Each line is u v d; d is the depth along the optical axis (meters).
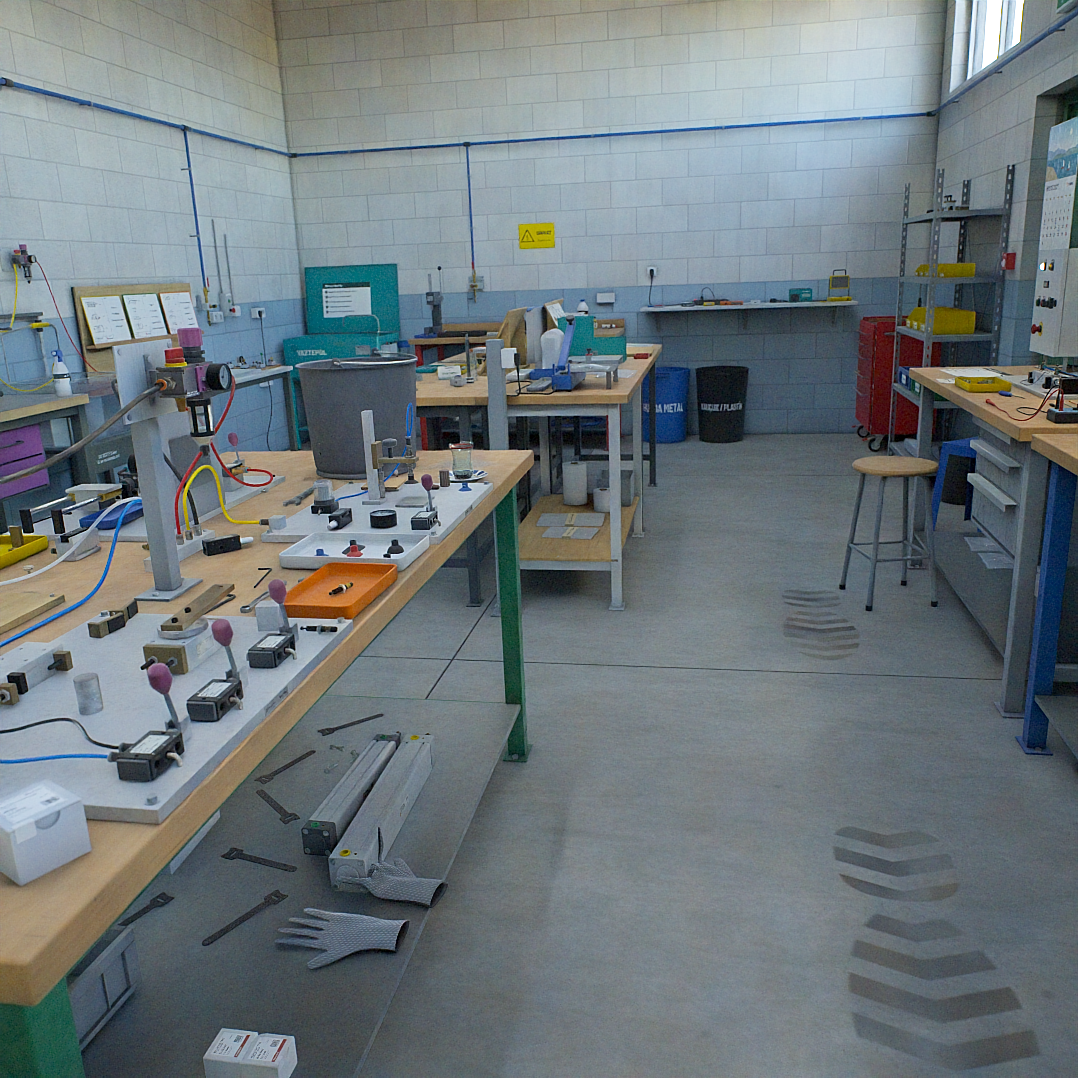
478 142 7.471
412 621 3.854
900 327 6.245
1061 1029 1.707
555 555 3.932
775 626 3.649
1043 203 4.666
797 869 2.185
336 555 1.646
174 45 6.179
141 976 1.656
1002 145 5.367
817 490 5.781
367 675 3.347
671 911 2.060
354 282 7.963
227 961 1.713
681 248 7.482
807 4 6.875
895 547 4.583
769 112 7.110
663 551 4.666
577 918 2.050
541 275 7.731
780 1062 1.660
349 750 2.462
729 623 3.698
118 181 5.620
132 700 1.073
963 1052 1.666
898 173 7.066
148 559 1.601
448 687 3.223
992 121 5.569
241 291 7.089
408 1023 1.780
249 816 2.176
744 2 6.943
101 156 5.462
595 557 3.883
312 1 7.475
